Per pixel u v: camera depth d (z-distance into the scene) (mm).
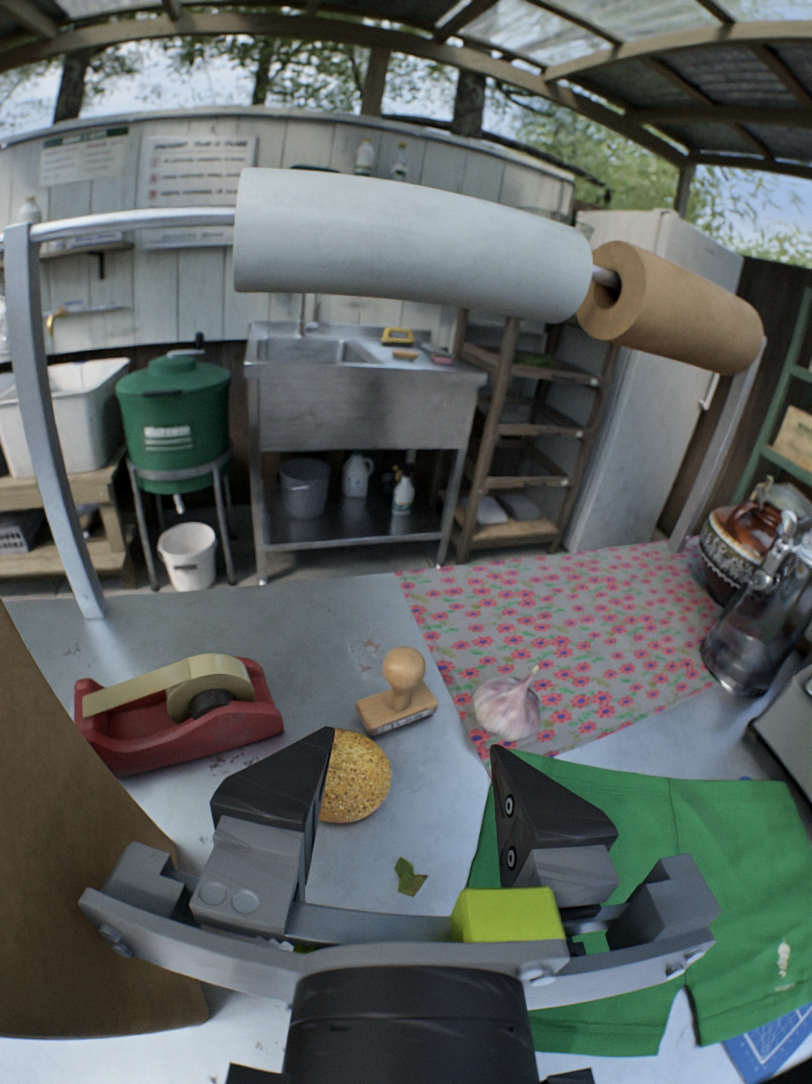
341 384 1366
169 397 1198
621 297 344
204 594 422
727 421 513
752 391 1877
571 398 2069
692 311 340
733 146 1398
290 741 303
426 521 1935
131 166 1119
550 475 2297
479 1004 51
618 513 2115
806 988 109
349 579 479
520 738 312
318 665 372
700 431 2254
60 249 1121
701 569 596
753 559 435
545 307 319
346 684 359
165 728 267
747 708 366
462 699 360
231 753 284
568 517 2068
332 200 225
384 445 1540
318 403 1376
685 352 385
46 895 68
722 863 223
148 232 1300
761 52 541
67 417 1142
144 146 1090
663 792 286
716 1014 120
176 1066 89
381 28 1061
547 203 1731
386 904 210
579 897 84
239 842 85
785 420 1415
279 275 250
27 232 179
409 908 209
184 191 1260
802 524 328
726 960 154
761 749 320
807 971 122
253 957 61
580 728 343
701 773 302
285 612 421
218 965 61
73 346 1428
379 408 1456
